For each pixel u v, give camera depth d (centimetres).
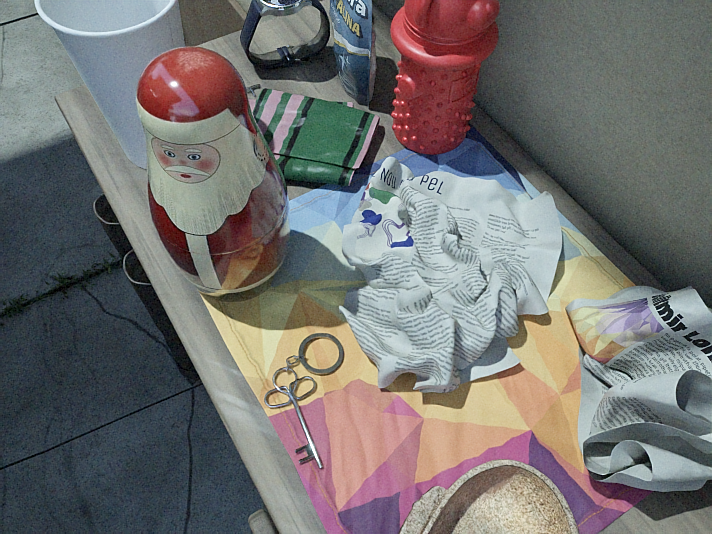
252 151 34.6
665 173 42.8
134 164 51.2
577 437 39.4
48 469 116.8
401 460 38.5
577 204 49.6
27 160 157.4
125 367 127.9
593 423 38.7
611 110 44.4
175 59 31.2
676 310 36.5
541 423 39.8
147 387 125.6
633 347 38.9
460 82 46.4
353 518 36.6
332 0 52.3
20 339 131.0
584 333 40.5
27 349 129.8
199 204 34.8
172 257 39.7
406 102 49.0
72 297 136.6
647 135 42.7
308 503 37.1
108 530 111.3
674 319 36.5
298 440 39.0
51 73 174.6
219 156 33.0
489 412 40.2
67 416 122.3
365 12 47.5
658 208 44.7
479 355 40.3
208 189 34.2
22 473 116.4
